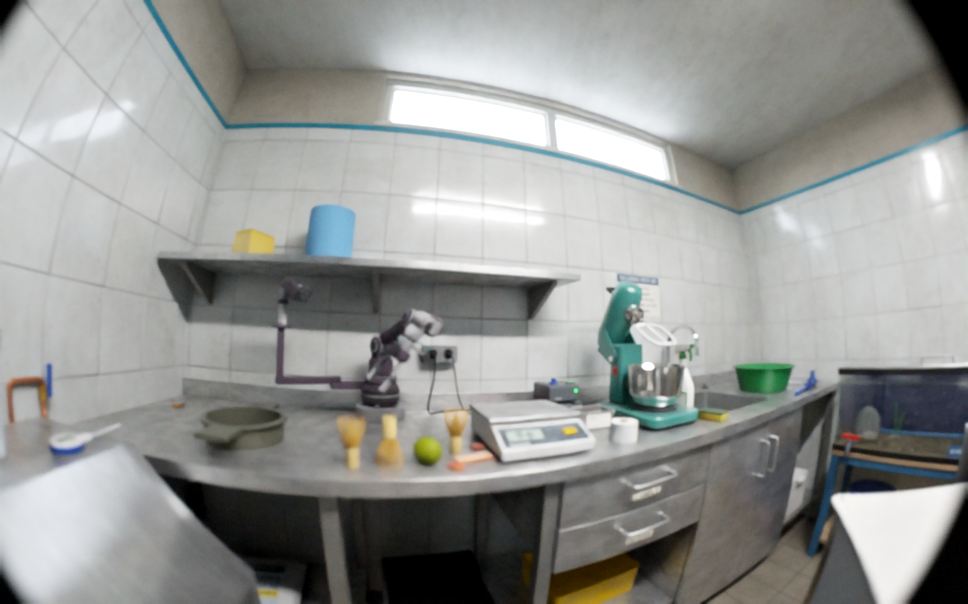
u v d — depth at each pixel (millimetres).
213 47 863
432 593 855
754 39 827
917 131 524
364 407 1001
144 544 274
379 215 1270
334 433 828
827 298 1227
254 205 1152
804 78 894
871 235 930
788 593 628
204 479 470
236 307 1100
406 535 1136
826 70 774
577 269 1448
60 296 425
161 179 789
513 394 1293
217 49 894
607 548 664
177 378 957
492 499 1236
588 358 1410
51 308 397
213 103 988
